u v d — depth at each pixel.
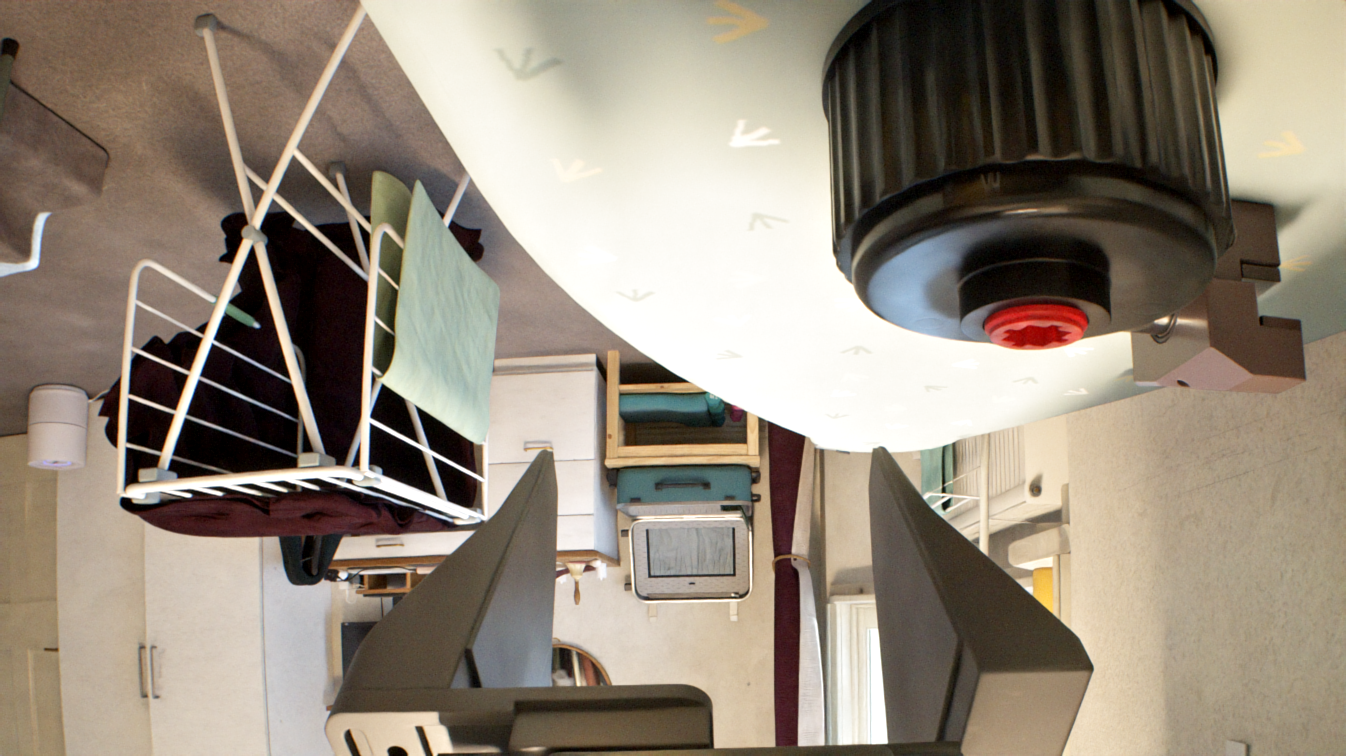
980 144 0.131
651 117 0.181
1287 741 0.432
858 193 0.150
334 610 3.371
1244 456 0.465
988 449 0.563
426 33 0.140
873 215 0.152
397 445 1.667
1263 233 0.211
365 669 0.125
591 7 0.139
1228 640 0.494
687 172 0.209
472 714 0.120
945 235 0.144
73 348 2.186
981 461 0.565
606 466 3.116
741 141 0.194
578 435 2.854
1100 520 0.689
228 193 1.490
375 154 1.445
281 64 1.114
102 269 1.712
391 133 1.380
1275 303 0.287
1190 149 0.133
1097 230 0.138
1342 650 0.383
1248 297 0.205
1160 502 0.579
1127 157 0.127
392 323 1.099
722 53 0.157
